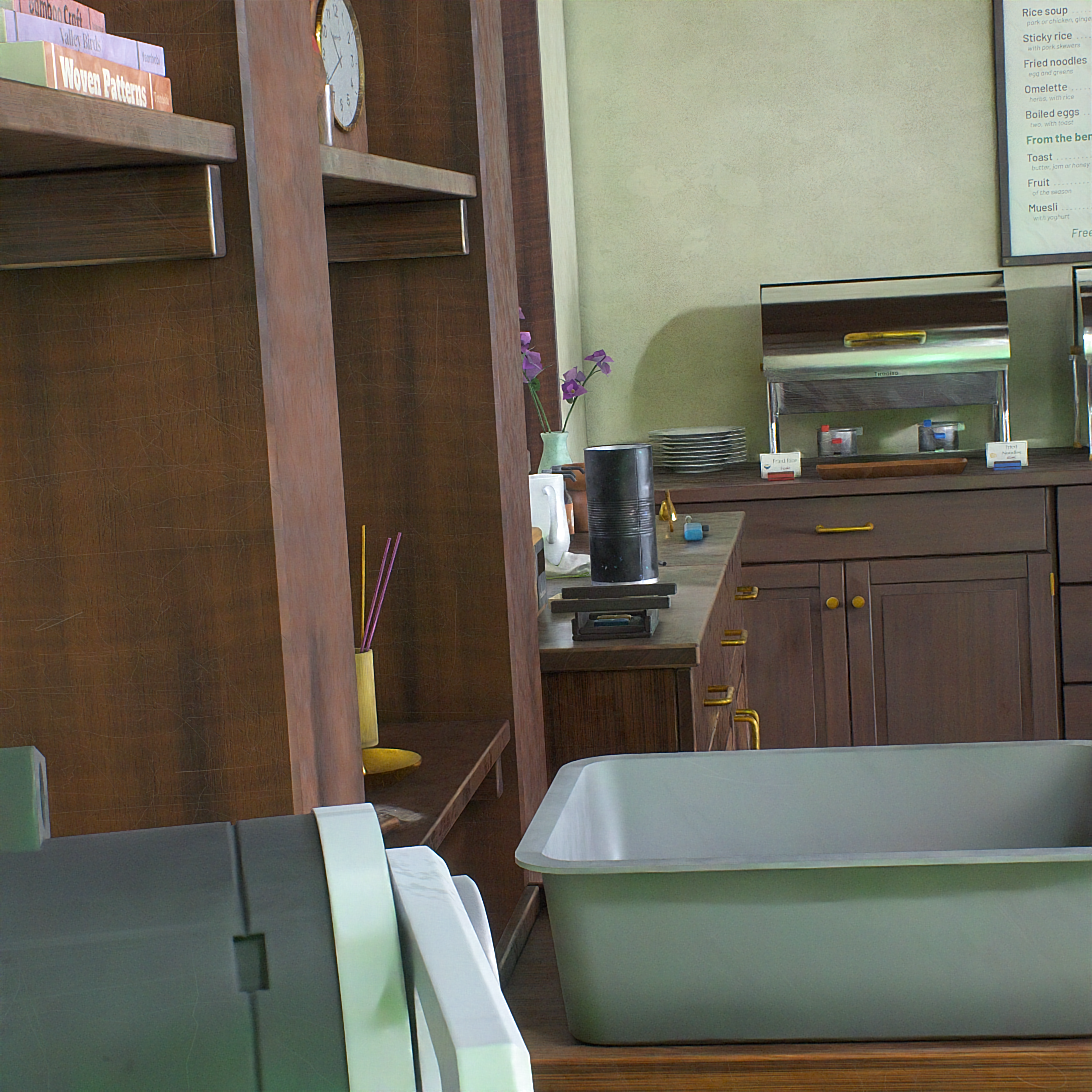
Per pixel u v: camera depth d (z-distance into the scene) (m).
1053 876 1.524
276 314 1.589
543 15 5.533
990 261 5.903
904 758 1.843
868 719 5.441
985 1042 1.553
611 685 2.947
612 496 3.444
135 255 1.531
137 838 0.241
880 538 5.388
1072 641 5.366
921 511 5.370
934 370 5.512
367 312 2.604
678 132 5.952
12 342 1.581
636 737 2.951
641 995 1.572
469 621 2.633
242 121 1.545
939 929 1.540
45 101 1.173
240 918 0.228
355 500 2.631
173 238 1.527
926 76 5.867
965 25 5.842
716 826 1.862
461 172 2.574
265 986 0.224
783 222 5.949
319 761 1.657
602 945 1.567
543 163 5.353
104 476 1.584
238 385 1.567
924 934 1.542
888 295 5.575
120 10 1.546
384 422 2.617
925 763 1.842
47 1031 0.219
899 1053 1.488
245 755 1.597
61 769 1.612
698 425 6.035
